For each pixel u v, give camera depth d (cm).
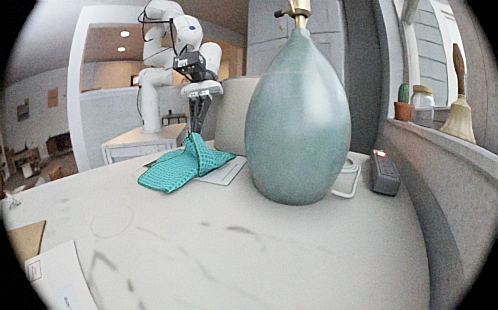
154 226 14.1
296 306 7.0
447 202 7.4
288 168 16.5
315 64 15.1
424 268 5.3
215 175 27.5
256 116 17.8
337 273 9.3
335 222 15.9
